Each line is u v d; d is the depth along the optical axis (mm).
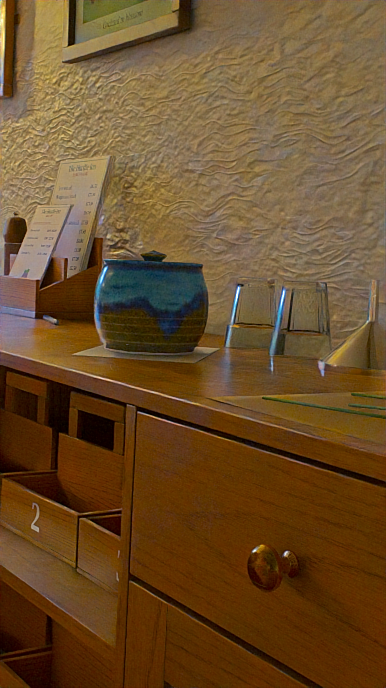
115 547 1142
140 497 943
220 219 1661
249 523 799
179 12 1713
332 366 1173
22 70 2329
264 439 782
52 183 2201
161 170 1817
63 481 1434
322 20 1444
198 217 1717
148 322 1225
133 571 955
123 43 1877
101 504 1346
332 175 1423
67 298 1844
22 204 2339
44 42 2228
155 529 921
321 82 1443
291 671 767
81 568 1213
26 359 1162
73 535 1239
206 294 1274
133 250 1906
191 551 870
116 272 1242
